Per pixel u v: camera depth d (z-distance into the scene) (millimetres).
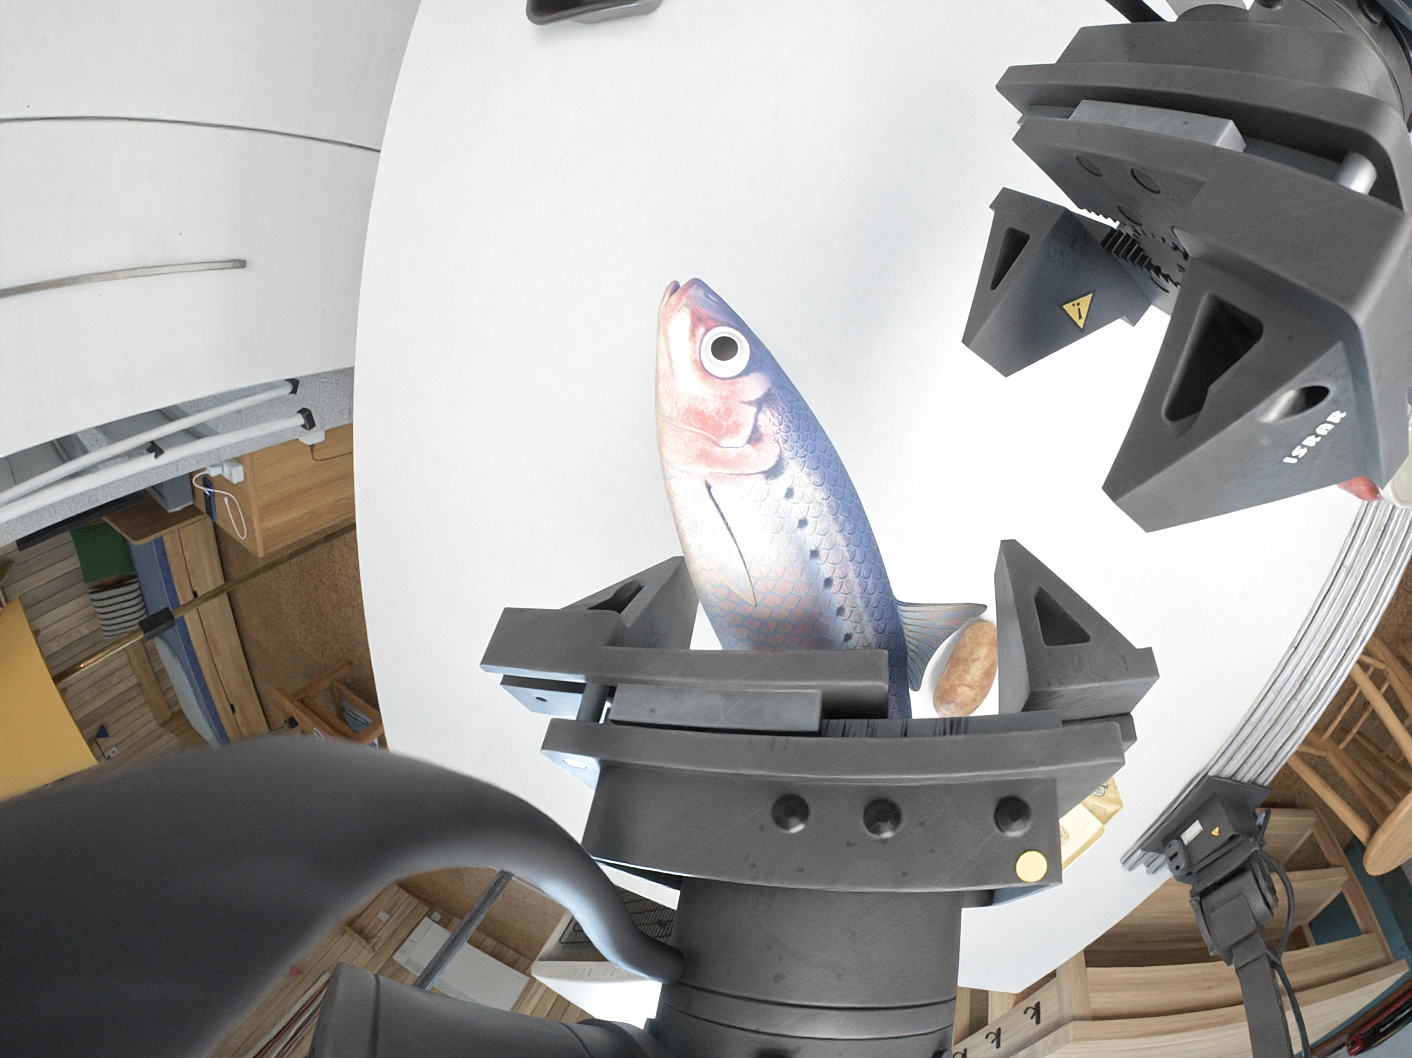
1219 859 356
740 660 100
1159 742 449
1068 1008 652
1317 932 879
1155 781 462
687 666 102
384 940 2706
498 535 614
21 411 296
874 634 141
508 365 540
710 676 99
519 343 528
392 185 514
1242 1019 444
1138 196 68
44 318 297
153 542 2011
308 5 432
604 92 420
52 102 184
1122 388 375
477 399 565
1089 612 109
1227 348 58
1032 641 109
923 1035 56
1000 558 134
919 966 63
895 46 340
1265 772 394
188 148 399
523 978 2764
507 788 791
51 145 213
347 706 2127
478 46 432
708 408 131
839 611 137
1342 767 681
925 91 348
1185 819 435
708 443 131
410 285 548
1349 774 645
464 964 2719
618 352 500
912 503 463
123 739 2292
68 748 462
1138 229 81
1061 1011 666
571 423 539
